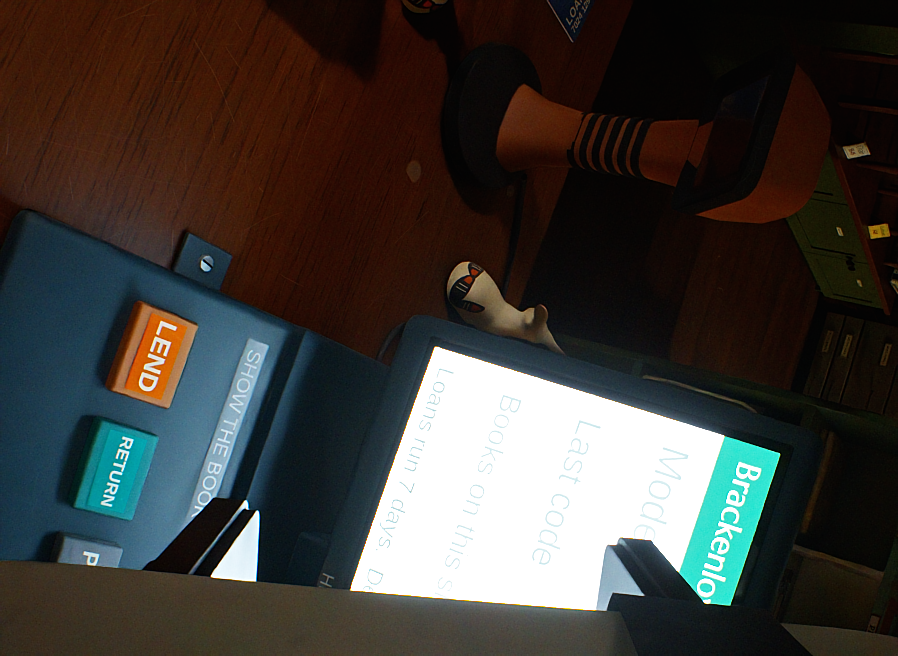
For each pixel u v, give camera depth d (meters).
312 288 0.475
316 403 0.433
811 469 0.371
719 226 3.280
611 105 2.407
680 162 0.505
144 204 0.370
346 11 0.437
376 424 0.415
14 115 0.304
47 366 0.328
